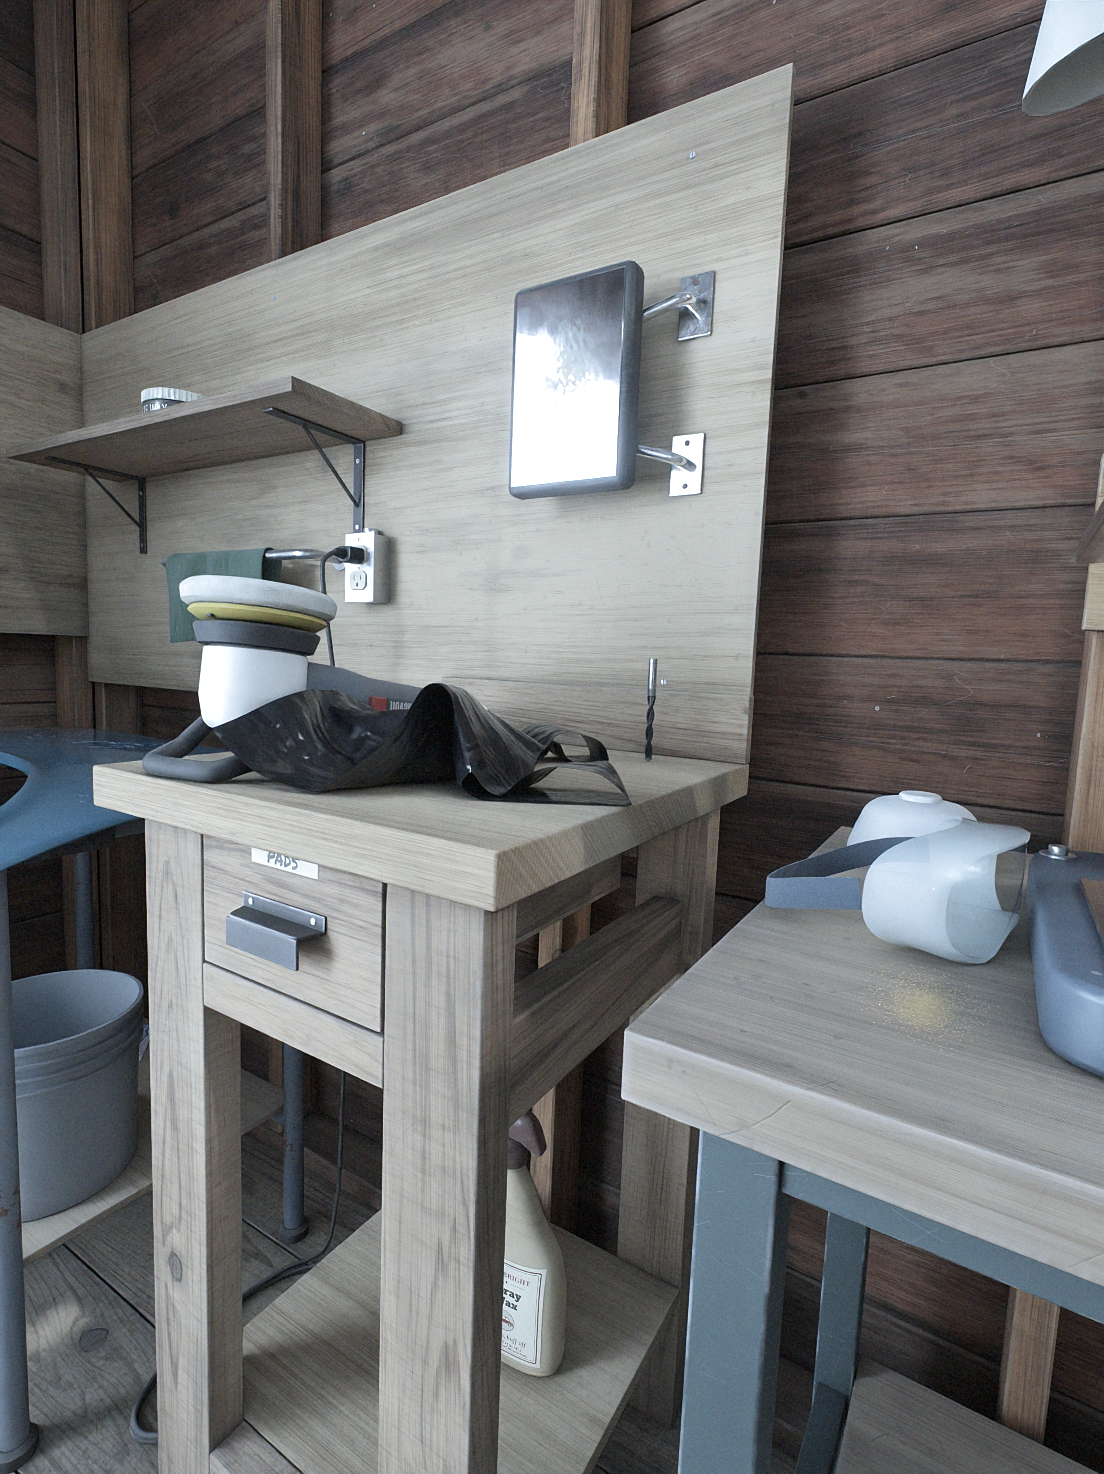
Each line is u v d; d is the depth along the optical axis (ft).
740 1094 1.033
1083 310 2.425
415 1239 1.720
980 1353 2.816
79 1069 3.076
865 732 2.875
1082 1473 2.293
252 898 1.946
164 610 4.754
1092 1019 1.037
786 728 3.035
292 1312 2.766
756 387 2.676
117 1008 3.639
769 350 2.642
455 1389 1.685
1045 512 2.518
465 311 3.334
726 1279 1.171
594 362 2.737
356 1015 1.773
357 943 1.754
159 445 3.955
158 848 2.182
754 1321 1.151
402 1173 1.727
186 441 3.855
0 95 4.819
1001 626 2.609
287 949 1.778
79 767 3.179
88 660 5.301
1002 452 2.572
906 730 2.797
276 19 3.901
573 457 2.812
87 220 4.985
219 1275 2.249
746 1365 1.163
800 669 2.989
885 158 2.699
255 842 1.775
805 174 2.847
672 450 2.848
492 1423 1.758
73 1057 3.035
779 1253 1.181
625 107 3.186
